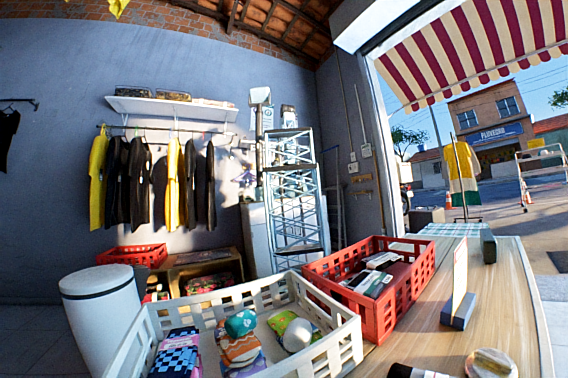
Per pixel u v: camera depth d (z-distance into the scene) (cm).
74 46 57.0
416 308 31.4
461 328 20.8
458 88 206.0
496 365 10.1
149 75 115.7
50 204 46.6
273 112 207.3
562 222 107.5
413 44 189.5
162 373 10.4
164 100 106.2
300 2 167.3
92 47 71.3
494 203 306.3
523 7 86.6
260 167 97.1
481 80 177.7
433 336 21.9
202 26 155.0
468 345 17.0
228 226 150.8
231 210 156.0
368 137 180.2
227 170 160.6
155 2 112.5
